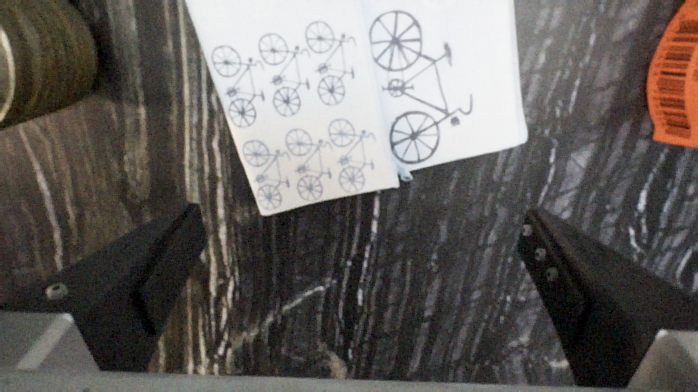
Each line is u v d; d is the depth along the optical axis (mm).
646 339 62
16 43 187
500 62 260
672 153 294
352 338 356
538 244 95
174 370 370
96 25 265
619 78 275
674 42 251
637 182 302
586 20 262
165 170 300
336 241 321
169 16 262
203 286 337
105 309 71
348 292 338
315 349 360
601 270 77
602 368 73
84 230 319
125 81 277
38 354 56
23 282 337
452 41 258
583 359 79
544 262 92
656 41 266
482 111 273
